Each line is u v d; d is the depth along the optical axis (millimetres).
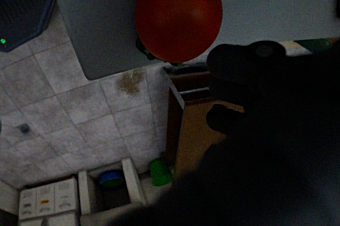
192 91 1092
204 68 1367
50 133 1359
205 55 1316
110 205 2068
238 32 168
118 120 1518
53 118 1267
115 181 2114
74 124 1384
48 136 1373
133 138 1756
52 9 646
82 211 1560
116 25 130
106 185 2039
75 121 1366
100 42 136
